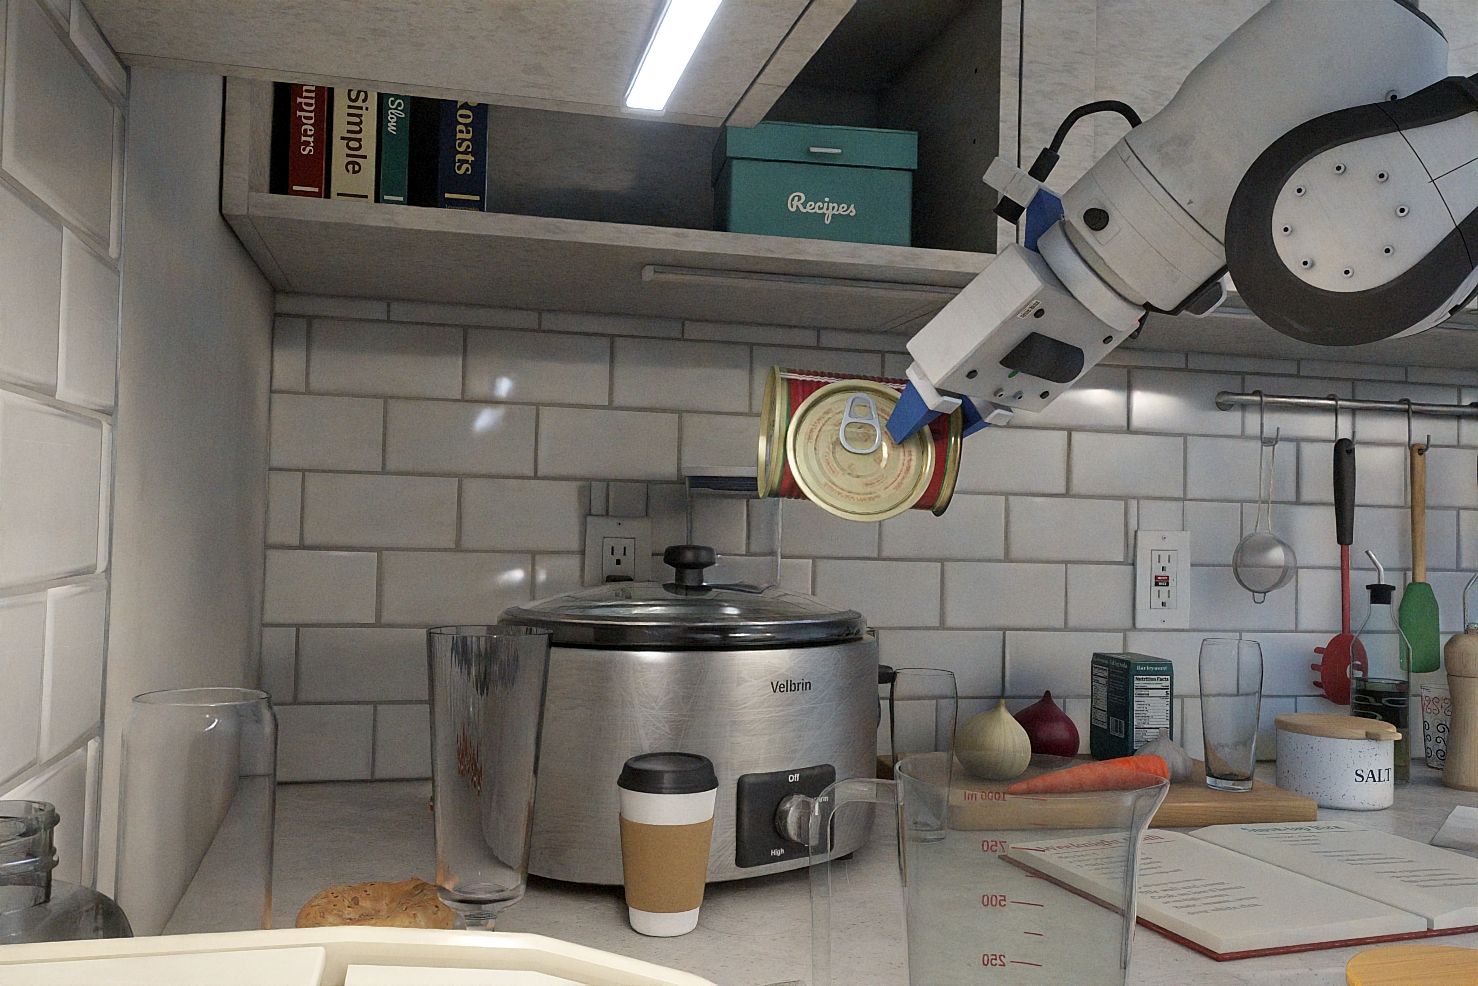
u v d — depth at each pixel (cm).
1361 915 83.6
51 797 53.8
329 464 124.9
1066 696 143.4
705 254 102.1
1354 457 145.7
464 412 128.1
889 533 138.7
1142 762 119.3
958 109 116.4
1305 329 55.3
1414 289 52.0
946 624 140.0
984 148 110.4
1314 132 53.8
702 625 88.9
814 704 92.4
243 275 105.3
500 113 128.6
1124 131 111.4
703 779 80.1
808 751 91.9
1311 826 109.8
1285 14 61.2
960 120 115.8
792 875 94.8
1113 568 145.1
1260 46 61.5
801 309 126.3
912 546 139.3
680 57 56.9
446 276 114.0
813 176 111.2
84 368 56.4
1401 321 53.2
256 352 114.0
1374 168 51.7
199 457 88.4
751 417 135.4
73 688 56.4
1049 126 108.8
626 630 87.6
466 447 128.1
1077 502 144.3
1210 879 91.4
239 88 93.2
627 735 86.4
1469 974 47.0
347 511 125.2
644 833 79.1
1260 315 56.9
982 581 141.1
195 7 55.3
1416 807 125.9
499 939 23.8
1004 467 142.1
